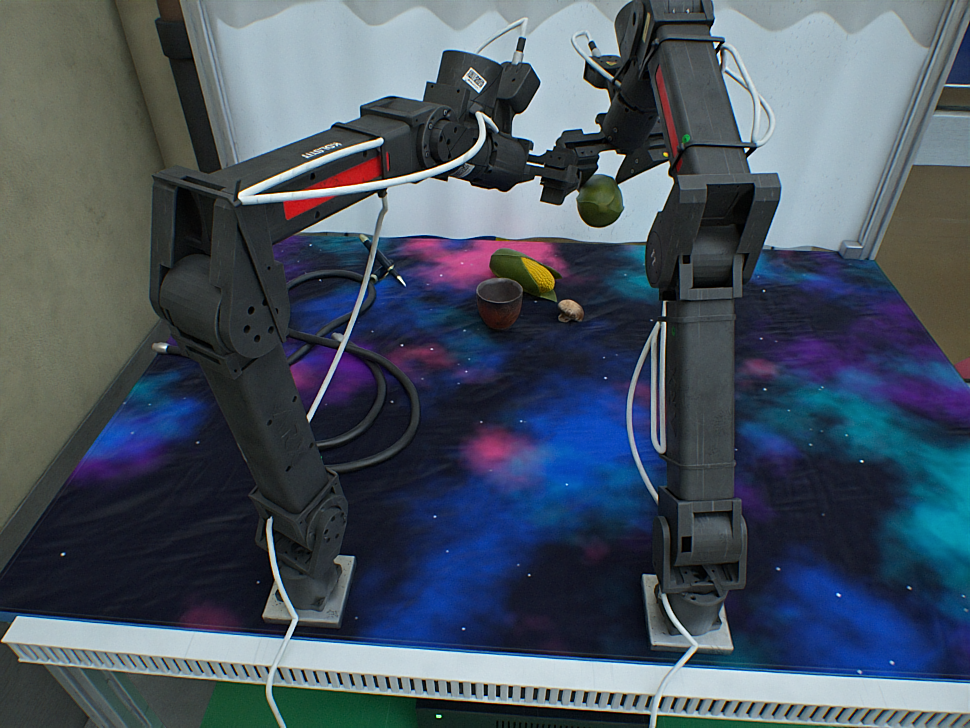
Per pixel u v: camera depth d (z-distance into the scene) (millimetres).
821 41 1085
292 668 668
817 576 736
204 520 807
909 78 1094
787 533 782
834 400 961
